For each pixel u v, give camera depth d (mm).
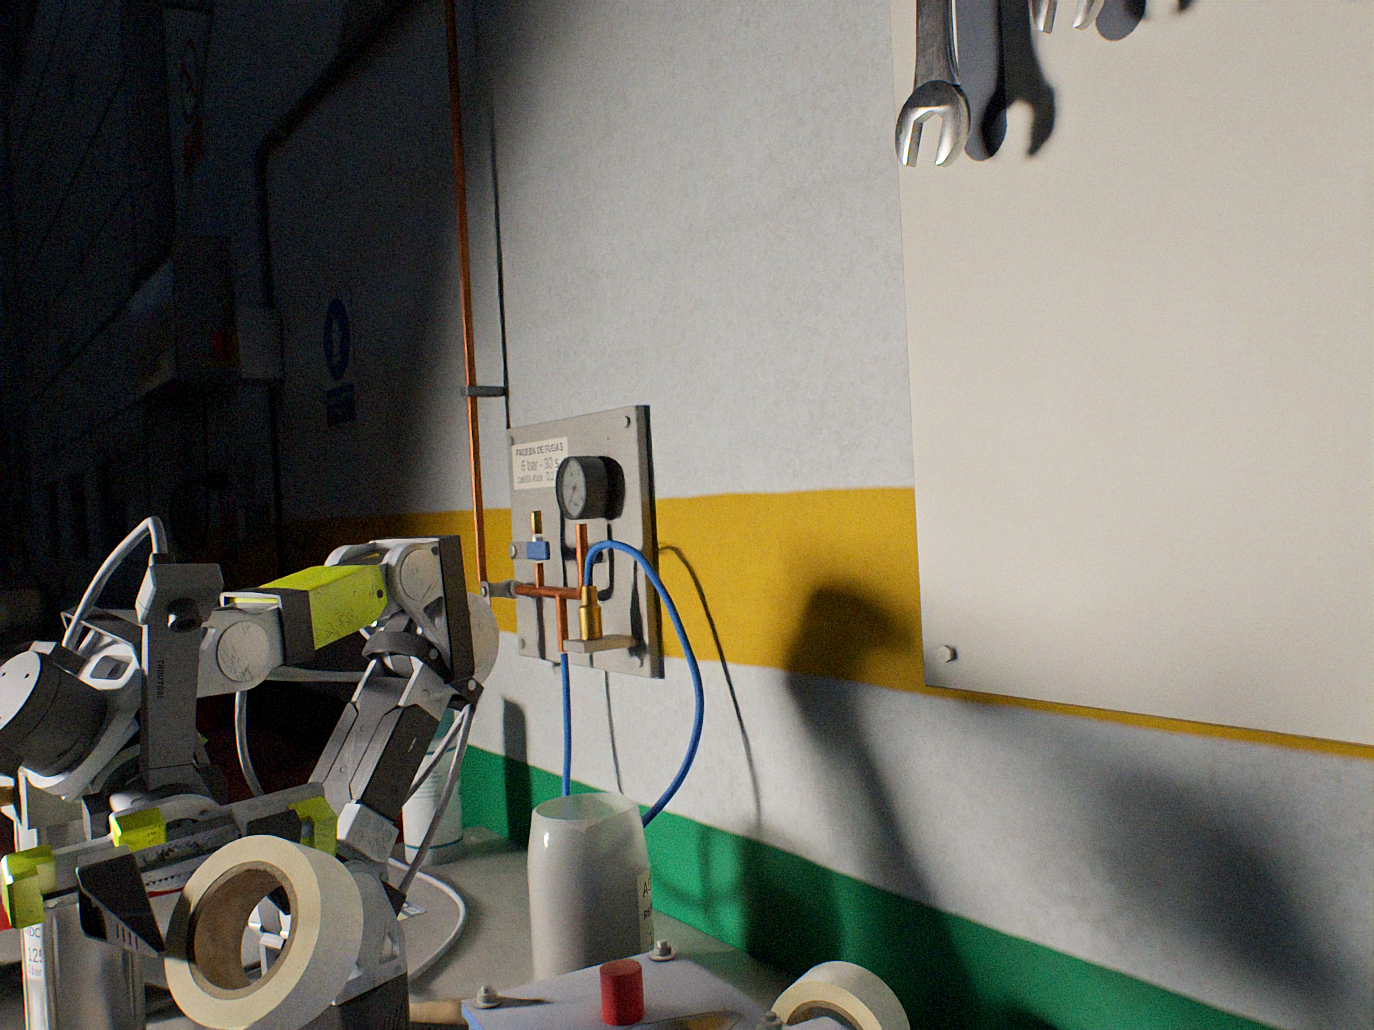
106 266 3257
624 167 1108
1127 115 639
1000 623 731
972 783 784
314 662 2023
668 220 1051
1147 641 645
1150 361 635
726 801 1021
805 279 899
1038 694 709
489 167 1350
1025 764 746
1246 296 589
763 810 978
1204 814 644
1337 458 556
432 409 1528
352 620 780
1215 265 601
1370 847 572
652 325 1081
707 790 1045
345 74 1740
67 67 3693
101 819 626
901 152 717
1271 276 578
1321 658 567
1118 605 659
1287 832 606
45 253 4427
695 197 1014
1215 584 610
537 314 1270
